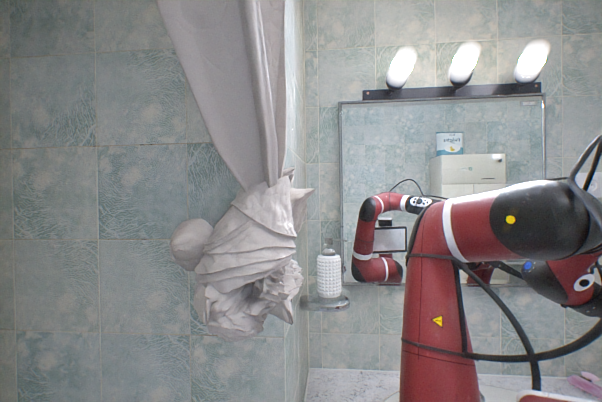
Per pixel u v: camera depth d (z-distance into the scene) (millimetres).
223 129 412
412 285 458
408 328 442
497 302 351
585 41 1001
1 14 675
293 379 729
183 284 641
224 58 370
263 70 376
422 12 1047
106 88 653
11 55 673
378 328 1068
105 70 653
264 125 404
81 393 663
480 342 1037
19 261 675
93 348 660
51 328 669
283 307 457
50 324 669
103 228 656
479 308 1037
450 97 1008
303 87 1057
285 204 478
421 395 395
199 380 639
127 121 649
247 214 444
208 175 634
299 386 836
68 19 660
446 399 382
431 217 476
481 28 1030
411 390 407
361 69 1067
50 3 664
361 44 1067
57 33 663
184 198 639
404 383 423
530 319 1022
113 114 652
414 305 444
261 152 448
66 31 661
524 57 889
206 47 360
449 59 1040
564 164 1009
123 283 653
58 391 668
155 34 642
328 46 1077
